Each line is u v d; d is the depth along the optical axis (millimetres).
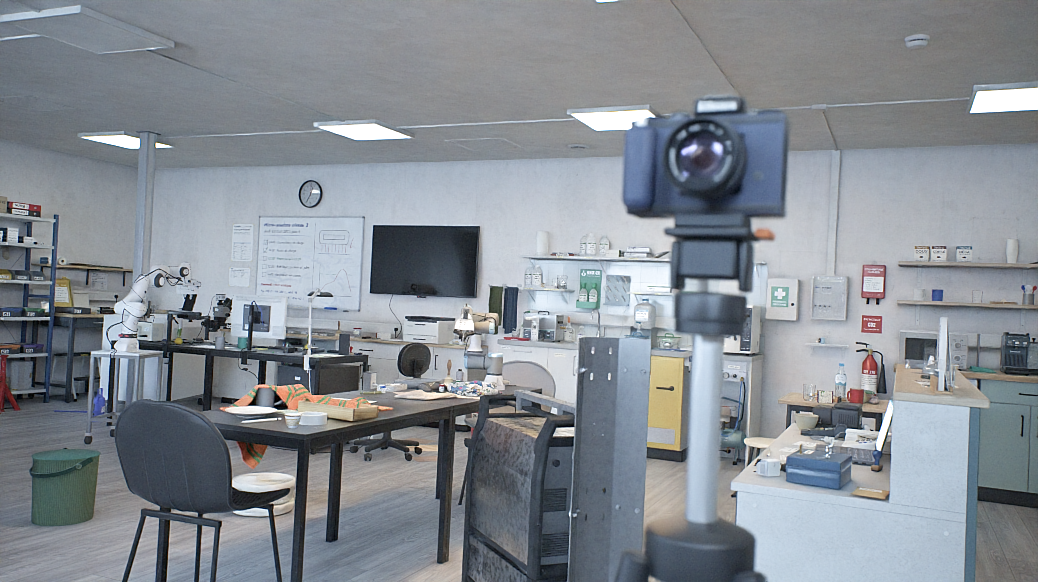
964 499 2305
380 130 6934
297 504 3033
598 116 6030
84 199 9486
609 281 7787
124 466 3012
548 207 8080
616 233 7793
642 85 5264
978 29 4018
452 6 4007
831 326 7008
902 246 6809
